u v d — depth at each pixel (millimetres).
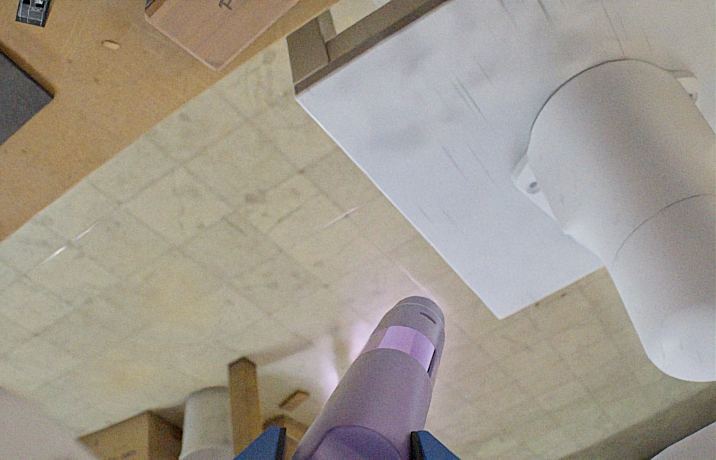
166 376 2232
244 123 1558
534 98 545
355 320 2147
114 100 479
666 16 501
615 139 495
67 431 2429
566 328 2376
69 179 523
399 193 600
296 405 2437
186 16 412
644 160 473
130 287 1895
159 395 2312
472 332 2294
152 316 1999
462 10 479
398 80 516
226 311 2027
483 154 581
